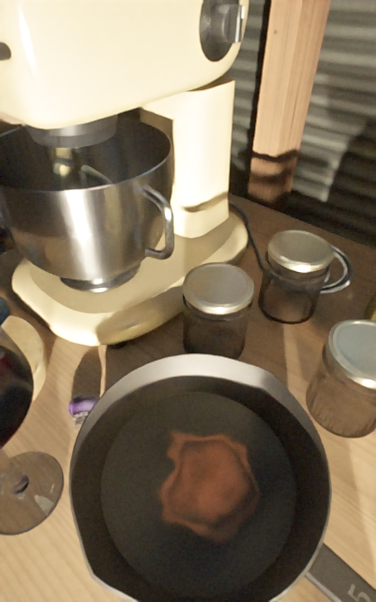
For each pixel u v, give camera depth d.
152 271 0.487
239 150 0.788
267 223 0.640
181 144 0.465
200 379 0.385
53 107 0.300
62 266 0.387
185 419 0.368
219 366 0.376
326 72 0.606
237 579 0.275
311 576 0.246
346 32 0.558
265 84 0.586
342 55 0.576
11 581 0.279
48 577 0.280
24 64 0.276
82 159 0.397
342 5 0.546
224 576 0.276
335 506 0.315
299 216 0.775
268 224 0.638
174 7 0.334
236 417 0.370
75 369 0.418
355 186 0.667
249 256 0.571
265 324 0.468
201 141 0.462
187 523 0.300
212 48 0.391
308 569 0.246
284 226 0.633
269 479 0.326
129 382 0.359
